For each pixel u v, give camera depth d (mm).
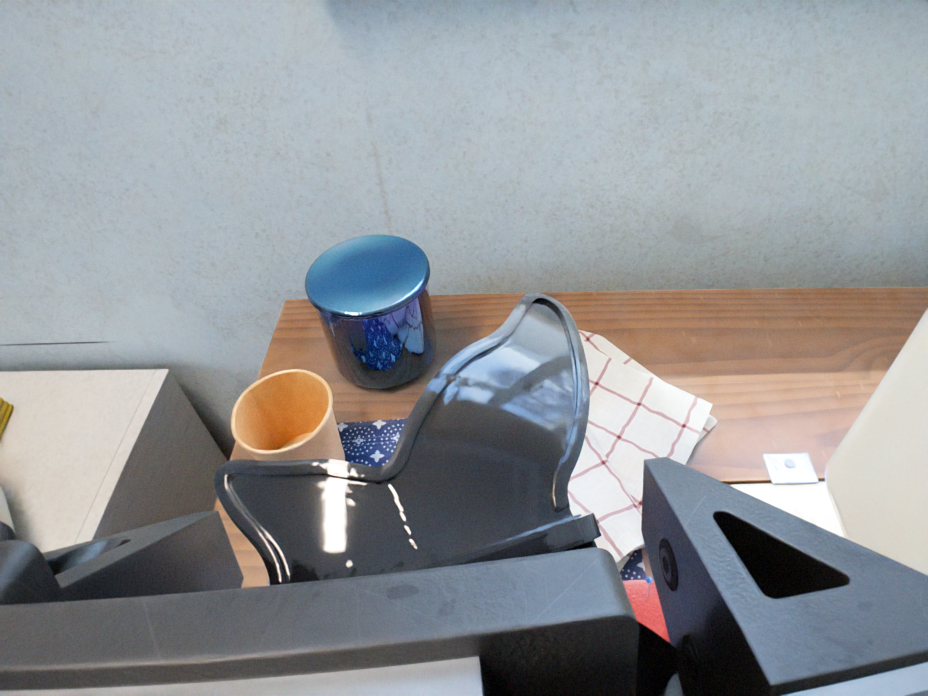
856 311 466
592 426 396
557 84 434
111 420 616
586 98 441
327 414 347
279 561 87
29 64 424
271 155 484
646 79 428
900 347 437
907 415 207
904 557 207
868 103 430
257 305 610
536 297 131
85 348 668
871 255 536
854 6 379
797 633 65
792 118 443
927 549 194
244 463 96
